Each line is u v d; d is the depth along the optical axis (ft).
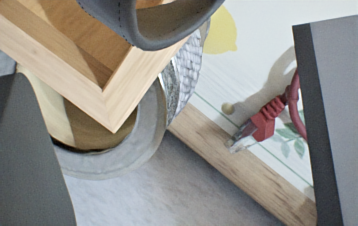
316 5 1.705
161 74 1.474
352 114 0.244
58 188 0.323
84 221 1.691
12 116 0.287
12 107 0.289
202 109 1.864
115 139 1.577
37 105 0.315
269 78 1.792
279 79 1.787
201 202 1.903
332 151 0.234
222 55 1.803
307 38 0.280
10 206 0.272
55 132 1.595
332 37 0.277
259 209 1.990
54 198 0.316
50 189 0.313
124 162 1.541
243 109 1.836
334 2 1.692
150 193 1.837
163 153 1.938
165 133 1.984
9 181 0.275
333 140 0.237
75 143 1.589
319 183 0.225
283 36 1.749
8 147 0.279
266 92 1.806
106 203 1.752
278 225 1.990
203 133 1.888
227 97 1.836
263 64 1.784
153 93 1.471
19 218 0.278
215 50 1.803
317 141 0.238
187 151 1.985
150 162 1.897
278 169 1.867
